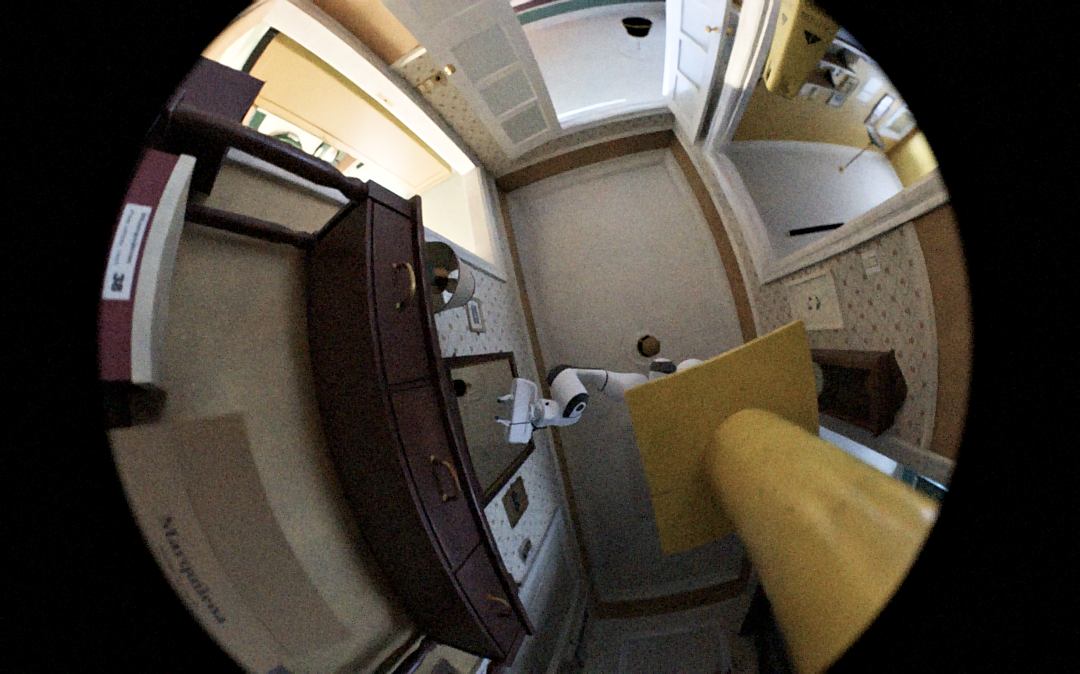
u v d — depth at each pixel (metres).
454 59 0.805
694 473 0.325
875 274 0.383
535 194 2.561
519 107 1.314
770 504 0.137
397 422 0.389
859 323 0.531
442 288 0.825
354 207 0.416
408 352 0.458
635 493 2.258
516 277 2.269
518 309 2.112
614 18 2.124
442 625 0.376
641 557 2.203
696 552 2.000
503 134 1.520
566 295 2.499
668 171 2.139
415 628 0.412
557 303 2.526
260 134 0.153
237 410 0.276
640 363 2.274
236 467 0.128
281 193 0.407
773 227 1.805
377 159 1.707
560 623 1.210
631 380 0.920
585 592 1.854
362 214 0.409
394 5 0.350
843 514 0.060
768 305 1.351
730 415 0.311
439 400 0.504
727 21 0.320
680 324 2.174
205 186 0.159
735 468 0.222
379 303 0.409
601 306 2.399
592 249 2.419
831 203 1.446
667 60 1.008
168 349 0.135
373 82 0.796
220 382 0.250
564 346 2.506
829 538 0.059
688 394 0.334
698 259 2.105
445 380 0.517
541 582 1.201
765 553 0.110
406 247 0.505
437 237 1.144
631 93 2.203
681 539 0.323
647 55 2.048
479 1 0.490
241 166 0.258
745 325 1.777
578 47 2.372
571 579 1.666
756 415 0.266
